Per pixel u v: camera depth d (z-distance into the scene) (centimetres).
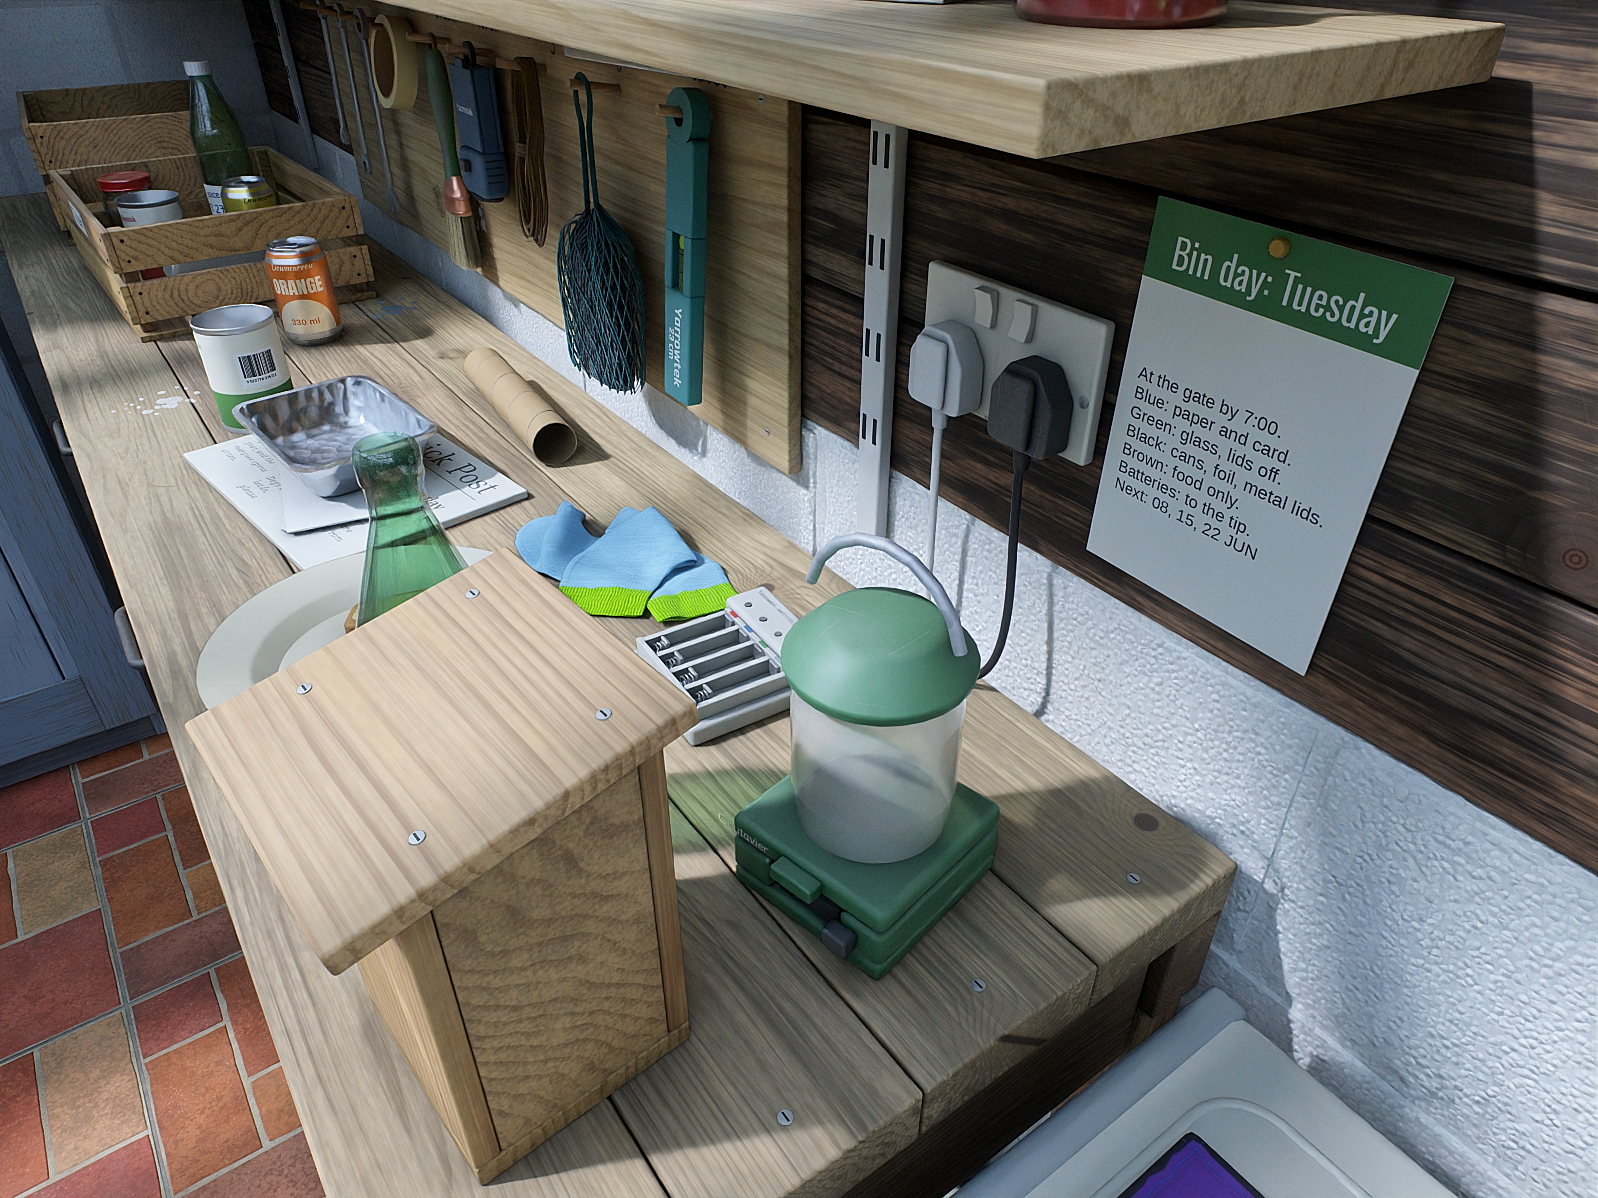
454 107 122.7
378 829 35.7
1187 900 58.2
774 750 68.0
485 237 128.3
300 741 39.5
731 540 89.8
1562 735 46.1
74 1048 147.0
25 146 187.5
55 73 185.3
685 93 77.6
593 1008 44.8
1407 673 51.1
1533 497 43.9
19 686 180.8
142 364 122.1
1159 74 28.7
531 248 117.7
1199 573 58.9
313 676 42.3
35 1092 141.7
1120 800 64.4
